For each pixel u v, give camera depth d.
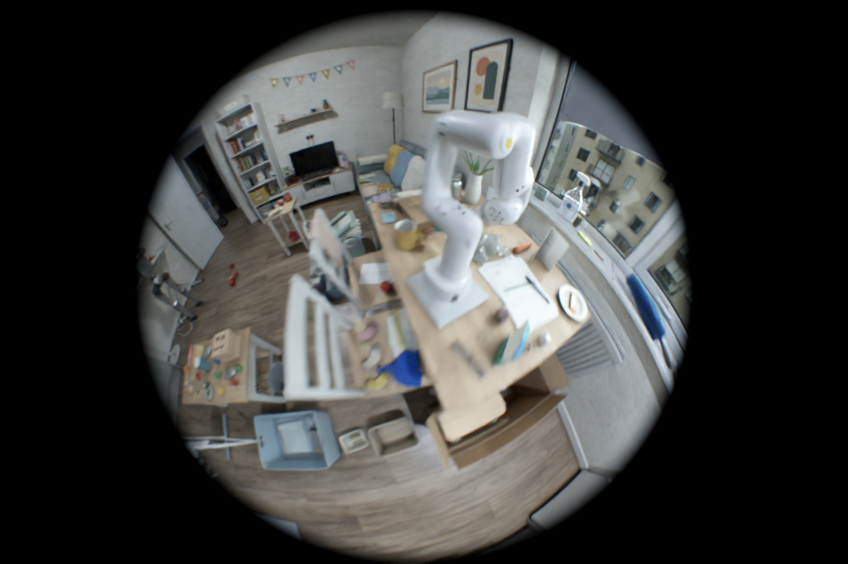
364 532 0.378
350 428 0.846
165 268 0.926
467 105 0.852
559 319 0.504
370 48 0.914
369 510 0.497
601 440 0.431
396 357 0.721
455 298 0.508
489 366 0.430
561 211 0.687
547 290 0.579
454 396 0.387
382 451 0.720
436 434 0.550
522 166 0.258
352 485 0.603
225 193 3.376
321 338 0.504
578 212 0.612
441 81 0.899
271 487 0.458
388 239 0.725
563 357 0.742
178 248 1.174
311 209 2.353
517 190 0.311
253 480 0.443
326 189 2.220
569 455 0.596
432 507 0.525
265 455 0.517
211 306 1.284
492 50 0.379
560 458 0.603
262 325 1.222
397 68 1.264
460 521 0.441
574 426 0.670
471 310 0.533
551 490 0.461
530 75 0.356
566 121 0.449
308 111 1.414
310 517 0.386
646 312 0.307
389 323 0.802
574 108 0.363
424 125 1.548
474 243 0.363
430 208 0.382
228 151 1.095
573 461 0.554
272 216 1.322
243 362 0.656
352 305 1.379
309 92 1.189
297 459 0.648
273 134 1.431
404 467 0.708
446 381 0.411
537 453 0.675
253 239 2.000
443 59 0.708
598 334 0.515
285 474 0.557
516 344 0.341
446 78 0.831
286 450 0.668
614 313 0.475
